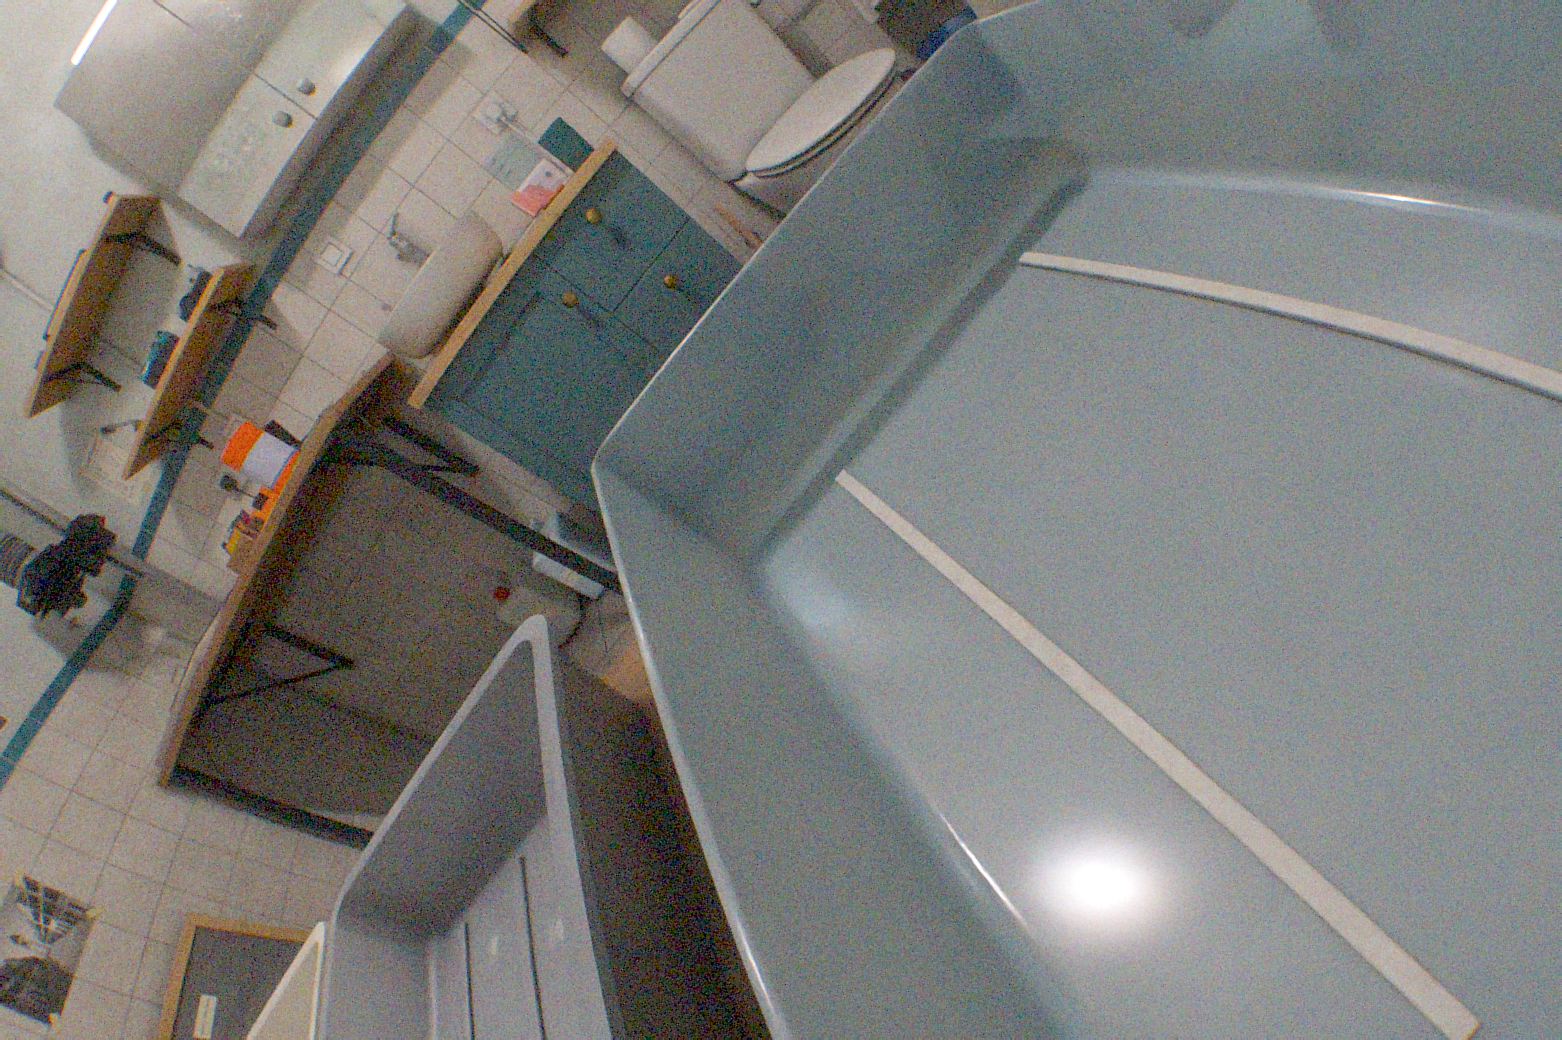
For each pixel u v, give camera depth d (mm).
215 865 1130
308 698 1787
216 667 1241
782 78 1447
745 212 1737
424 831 276
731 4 1318
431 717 2028
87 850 886
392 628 1839
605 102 1465
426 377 1190
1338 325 132
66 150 938
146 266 1157
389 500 1680
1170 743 118
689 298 1360
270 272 1308
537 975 222
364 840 1473
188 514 1436
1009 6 1021
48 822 846
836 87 1201
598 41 1388
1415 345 114
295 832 1383
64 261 1041
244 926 1022
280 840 1329
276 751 1536
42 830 821
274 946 1035
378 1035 229
